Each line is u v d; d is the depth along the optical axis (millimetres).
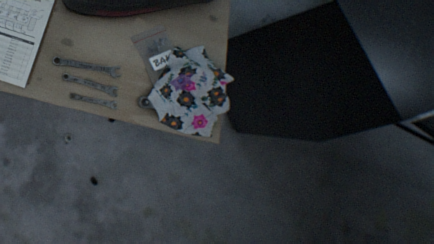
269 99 1238
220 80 704
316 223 1470
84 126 1510
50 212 1394
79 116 1522
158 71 730
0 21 743
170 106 705
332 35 925
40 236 1365
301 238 1446
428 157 1602
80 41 749
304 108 1087
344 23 882
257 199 1479
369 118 881
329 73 964
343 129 965
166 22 781
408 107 812
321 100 1014
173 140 1525
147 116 712
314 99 1039
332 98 975
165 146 1514
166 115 703
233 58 1389
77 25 760
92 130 1508
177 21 784
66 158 1463
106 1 697
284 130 1202
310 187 1514
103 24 766
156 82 726
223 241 1417
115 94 715
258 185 1497
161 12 788
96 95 716
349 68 900
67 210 1402
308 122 1085
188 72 691
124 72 737
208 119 692
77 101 709
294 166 1536
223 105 728
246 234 1432
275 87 1192
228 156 1524
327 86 981
